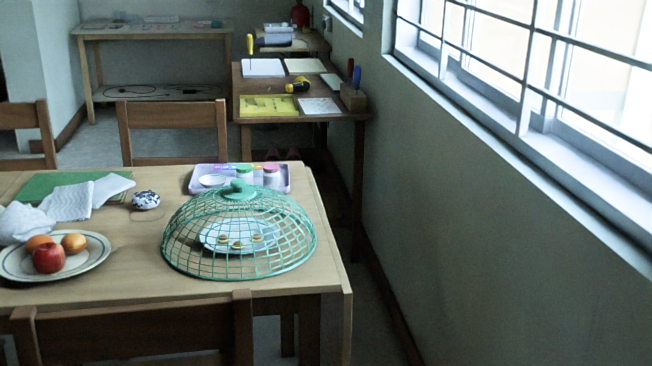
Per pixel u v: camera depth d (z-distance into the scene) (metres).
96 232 1.546
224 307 1.097
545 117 1.462
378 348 2.371
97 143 4.531
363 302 2.660
